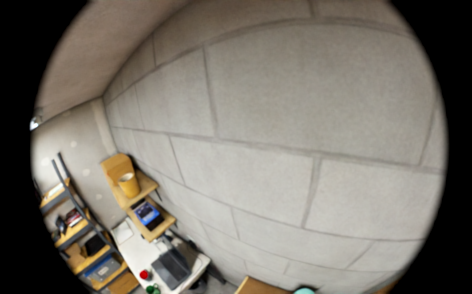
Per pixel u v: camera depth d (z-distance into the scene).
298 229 0.298
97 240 0.798
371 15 0.079
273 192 0.292
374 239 0.189
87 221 0.639
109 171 0.621
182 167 0.451
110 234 1.013
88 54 0.208
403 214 0.137
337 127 0.179
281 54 0.179
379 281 0.194
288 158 0.243
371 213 0.183
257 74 0.212
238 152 0.298
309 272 0.359
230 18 0.186
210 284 1.181
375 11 0.071
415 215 0.115
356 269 0.242
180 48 0.264
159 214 0.749
